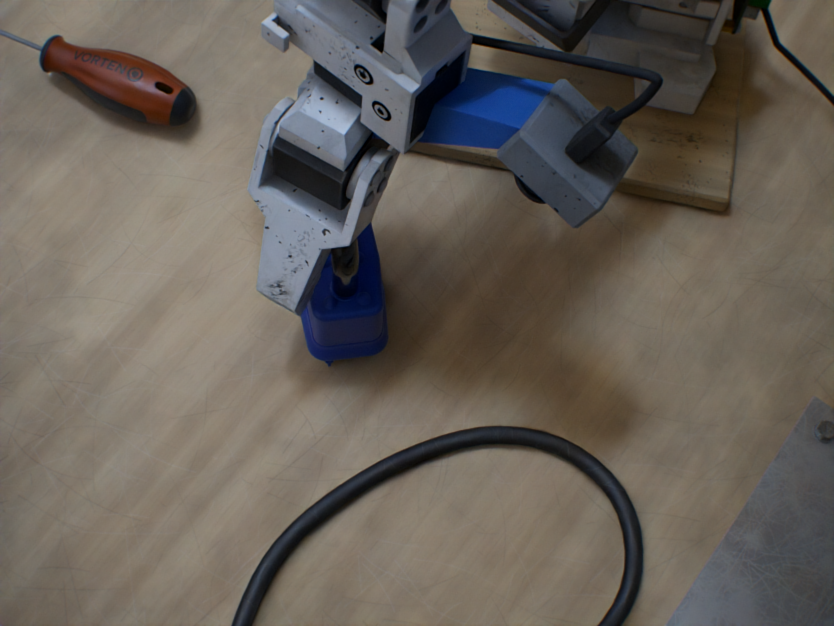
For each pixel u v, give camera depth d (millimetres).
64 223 599
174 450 559
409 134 445
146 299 586
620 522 550
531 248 603
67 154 613
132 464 556
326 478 557
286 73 634
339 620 534
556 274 598
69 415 563
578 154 431
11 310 581
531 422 571
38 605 531
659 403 576
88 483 552
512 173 618
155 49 637
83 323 580
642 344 587
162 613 532
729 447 569
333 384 574
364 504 554
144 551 542
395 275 595
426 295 592
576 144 429
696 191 604
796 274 603
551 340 586
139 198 605
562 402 575
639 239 607
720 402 577
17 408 563
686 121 619
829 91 629
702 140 615
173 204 604
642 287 598
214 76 632
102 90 603
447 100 447
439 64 425
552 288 596
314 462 560
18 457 555
